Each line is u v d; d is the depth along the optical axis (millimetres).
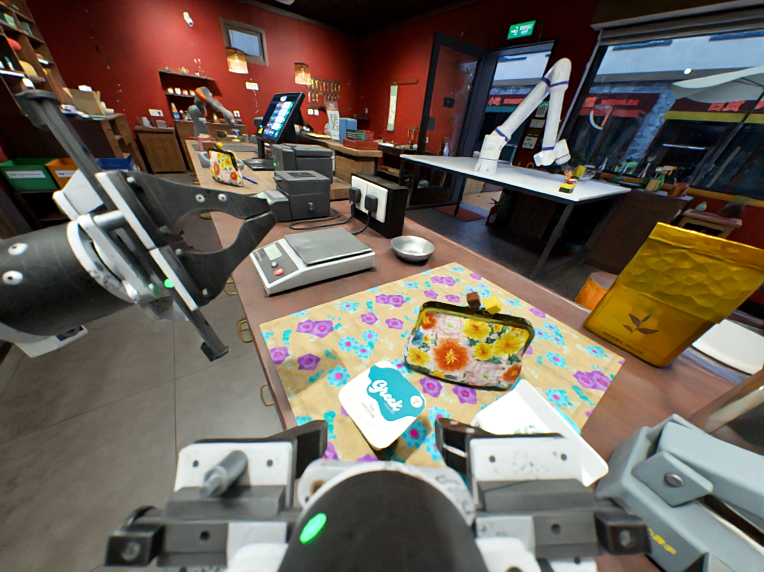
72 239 124
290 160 809
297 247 453
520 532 75
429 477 72
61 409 993
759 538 155
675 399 306
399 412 206
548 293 495
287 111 959
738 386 244
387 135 5486
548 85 1813
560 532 81
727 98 3598
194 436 962
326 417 246
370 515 52
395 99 4955
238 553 67
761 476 145
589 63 2609
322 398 263
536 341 371
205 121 4372
